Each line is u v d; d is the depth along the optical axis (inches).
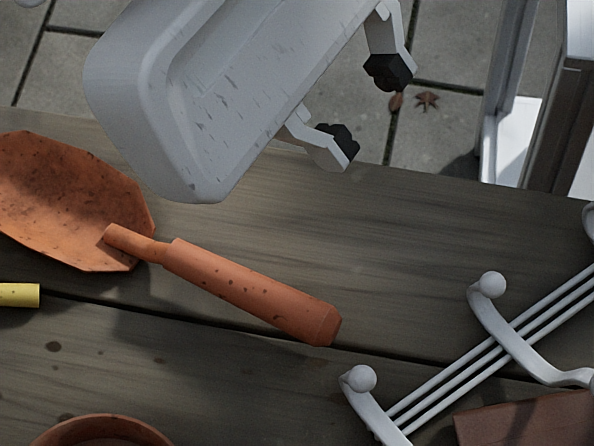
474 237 29.42
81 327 28.68
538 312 28.42
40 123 31.43
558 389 27.52
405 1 74.29
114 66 17.80
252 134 18.90
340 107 70.75
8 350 28.46
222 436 27.30
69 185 29.95
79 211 29.83
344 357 28.10
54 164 29.99
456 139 69.49
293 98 19.38
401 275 29.01
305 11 19.35
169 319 28.72
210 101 18.33
